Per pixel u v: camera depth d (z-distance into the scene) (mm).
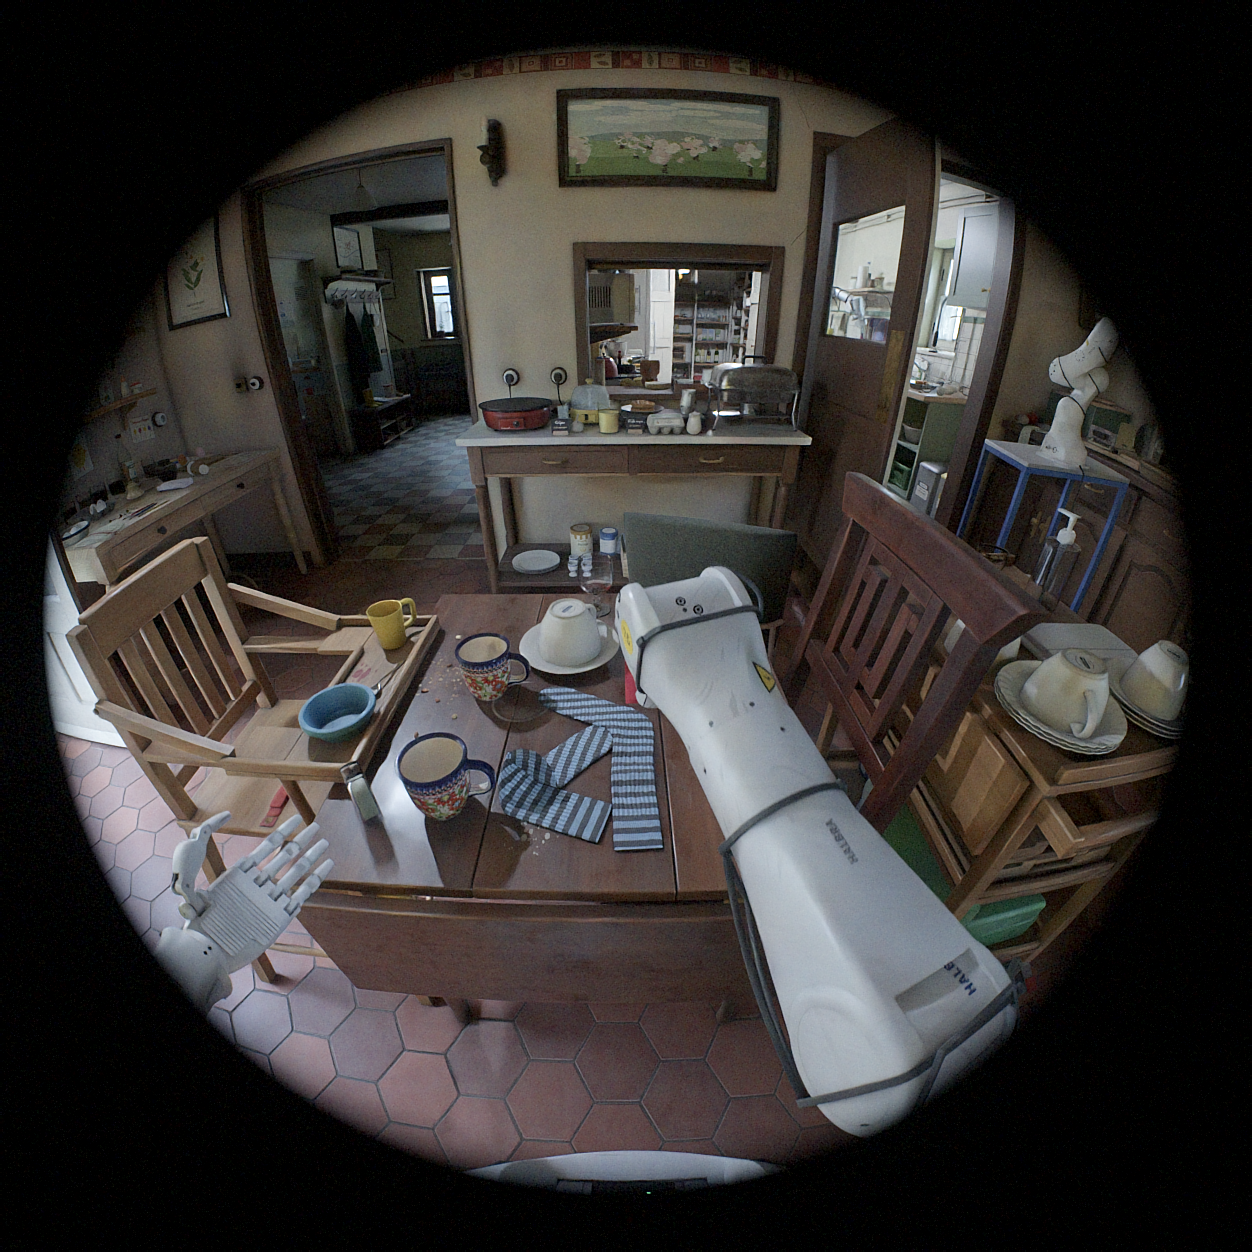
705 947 589
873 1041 188
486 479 2218
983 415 2493
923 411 3648
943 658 821
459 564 2991
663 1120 860
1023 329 2253
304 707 744
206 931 358
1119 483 1610
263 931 399
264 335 2275
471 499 4010
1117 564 1842
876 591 799
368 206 3260
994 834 669
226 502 2230
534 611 1084
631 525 1352
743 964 620
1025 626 509
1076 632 825
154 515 1763
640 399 2429
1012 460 1769
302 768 665
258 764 665
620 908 564
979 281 2817
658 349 6391
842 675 877
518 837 619
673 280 5972
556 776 696
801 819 270
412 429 6431
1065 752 622
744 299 7448
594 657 919
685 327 8662
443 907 561
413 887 559
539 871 580
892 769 692
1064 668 628
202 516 2077
